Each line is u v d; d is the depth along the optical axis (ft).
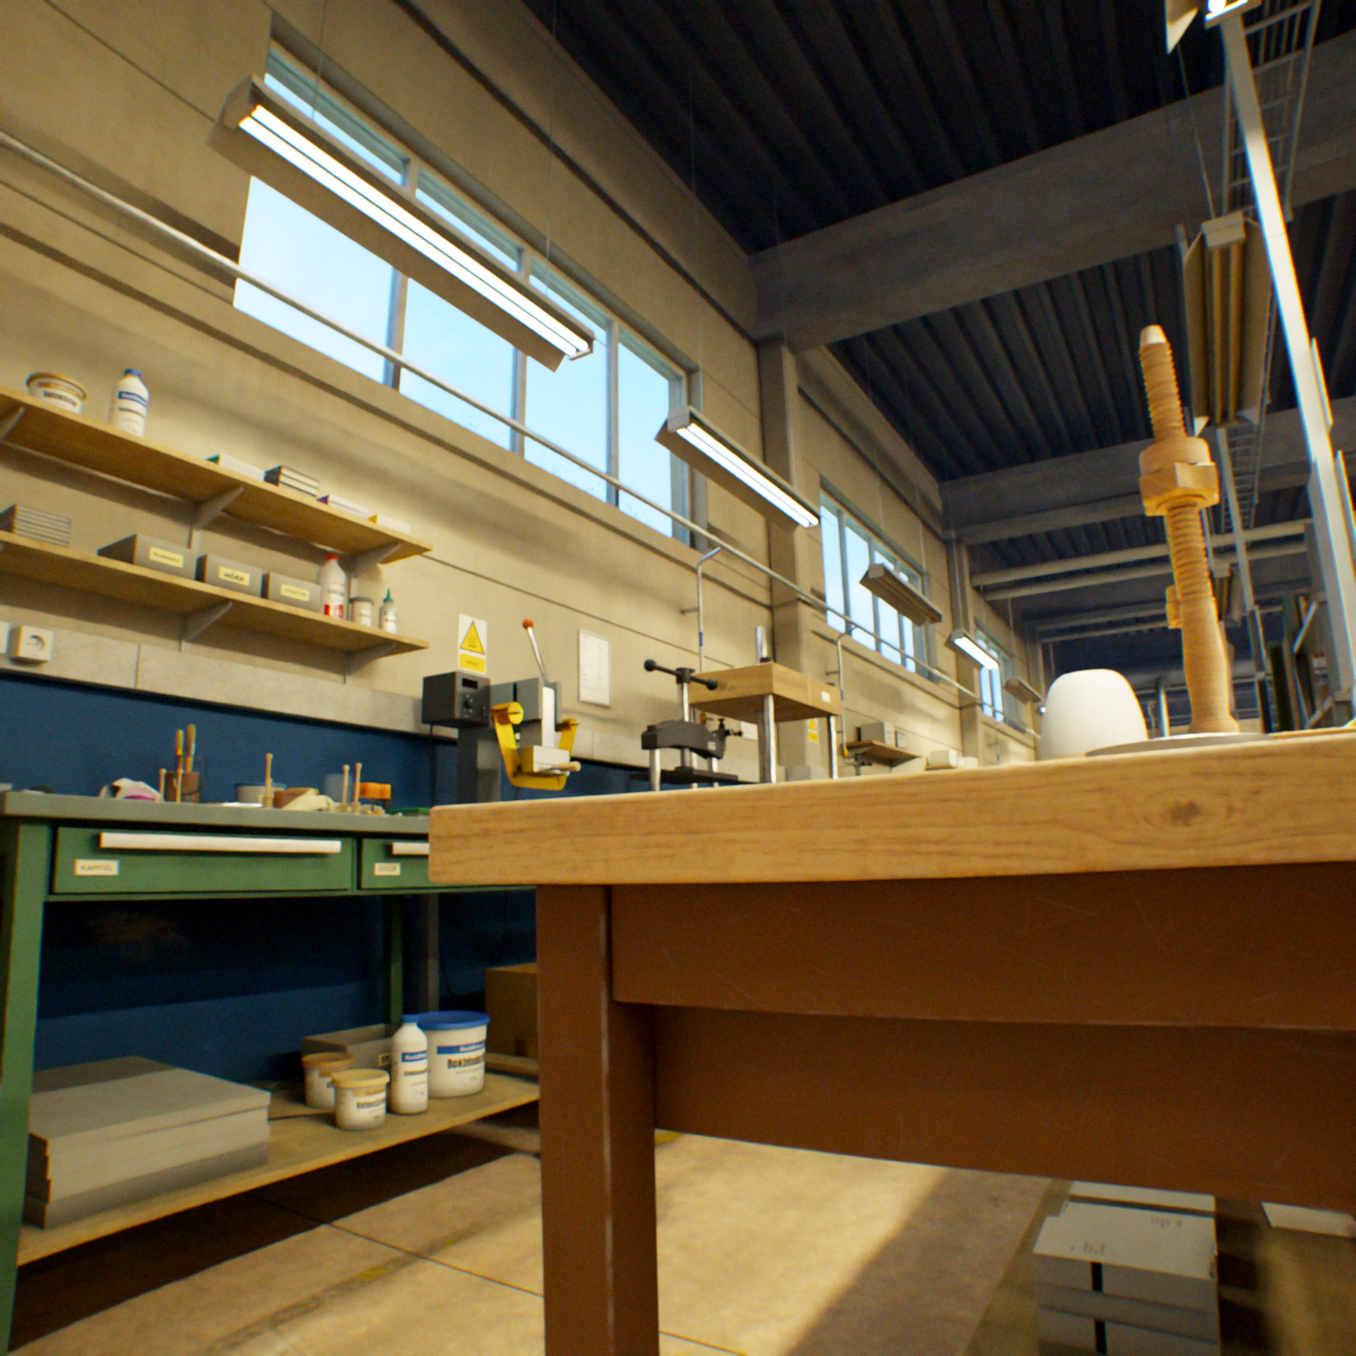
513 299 9.894
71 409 6.621
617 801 1.338
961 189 17.825
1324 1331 3.414
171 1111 5.007
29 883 4.347
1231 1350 3.302
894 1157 1.314
